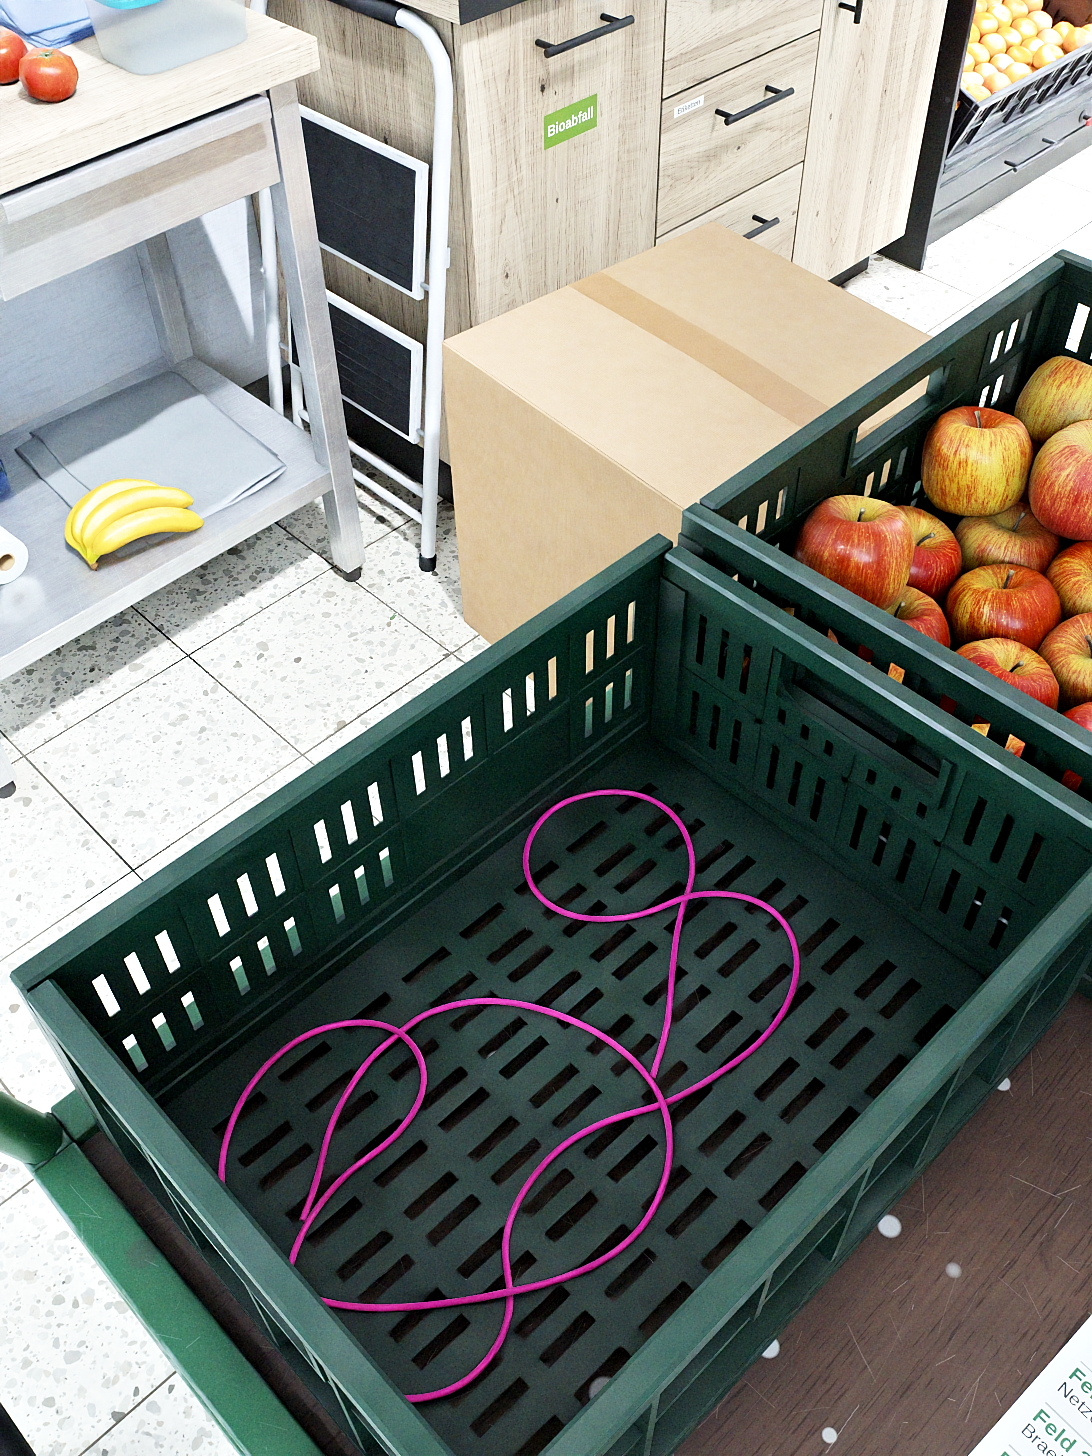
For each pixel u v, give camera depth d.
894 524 0.785
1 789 1.950
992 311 0.864
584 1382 0.596
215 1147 0.661
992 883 0.674
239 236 2.338
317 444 2.064
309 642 2.172
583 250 2.112
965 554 0.879
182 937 0.615
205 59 1.575
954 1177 0.656
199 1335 0.604
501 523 1.928
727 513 0.748
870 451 0.843
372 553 2.315
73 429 2.132
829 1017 0.716
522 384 1.740
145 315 2.289
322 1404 0.573
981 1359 0.599
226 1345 0.601
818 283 1.896
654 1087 0.672
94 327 2.230
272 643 2.172
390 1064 0.689
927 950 0.729
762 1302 0.515
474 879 0.766
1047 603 0.813
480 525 1.982
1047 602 0.813
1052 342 0.951
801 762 0.740
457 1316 0.616
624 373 1.753
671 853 0.776
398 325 2.191
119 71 1.558
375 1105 0.674
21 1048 1.693
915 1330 0.608
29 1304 1.480
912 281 2.882
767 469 0.757
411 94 1.850
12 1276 1.501
